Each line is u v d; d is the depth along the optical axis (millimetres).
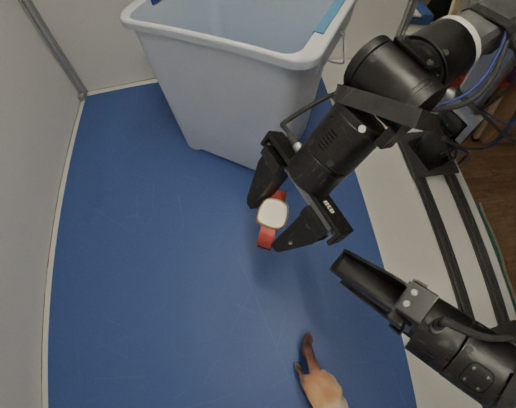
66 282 537
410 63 196
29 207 517
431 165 617
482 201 1423
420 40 209
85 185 634
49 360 470
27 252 495
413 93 193
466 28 201
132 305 521
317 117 711
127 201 615
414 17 978
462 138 503
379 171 645
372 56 205
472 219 571
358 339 494
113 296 528
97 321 506
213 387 462
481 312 506
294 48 550
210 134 569
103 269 550
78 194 624
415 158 629
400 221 592
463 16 221
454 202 611
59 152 643
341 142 243
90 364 472
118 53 682
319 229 284
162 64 427
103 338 493
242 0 503
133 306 520
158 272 549
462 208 586
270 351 489
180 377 468
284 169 323
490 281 513
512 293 1196
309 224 293
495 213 1391
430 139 576
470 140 1601
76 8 541
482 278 535
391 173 642
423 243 571
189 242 575
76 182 638
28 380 419
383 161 656
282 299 527
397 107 201
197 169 647
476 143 1593
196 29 528
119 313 514
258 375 471
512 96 1291
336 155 251
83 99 751
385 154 665
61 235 581
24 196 505
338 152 249
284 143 327
